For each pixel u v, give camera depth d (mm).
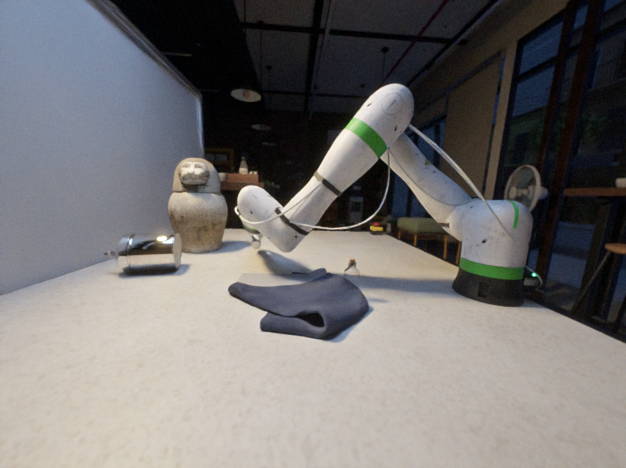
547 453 231
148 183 1039
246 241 1224
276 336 409
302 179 5449
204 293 576
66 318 447
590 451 234
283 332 422
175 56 3482
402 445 234
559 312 536
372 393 296
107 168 819
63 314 461
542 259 1977
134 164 950
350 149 570
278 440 236
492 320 485
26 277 584
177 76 1220
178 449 225
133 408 266
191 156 1435
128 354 354
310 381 312
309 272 757
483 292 579
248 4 2489
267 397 285
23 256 577
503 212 534
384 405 279
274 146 5656
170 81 1192
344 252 1043
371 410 272
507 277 548
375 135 556
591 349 398
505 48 2411
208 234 946
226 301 536
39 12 599
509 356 374
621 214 1403
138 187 976
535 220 2072
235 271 746
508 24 2382
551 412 276
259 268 783
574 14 1799
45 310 474
